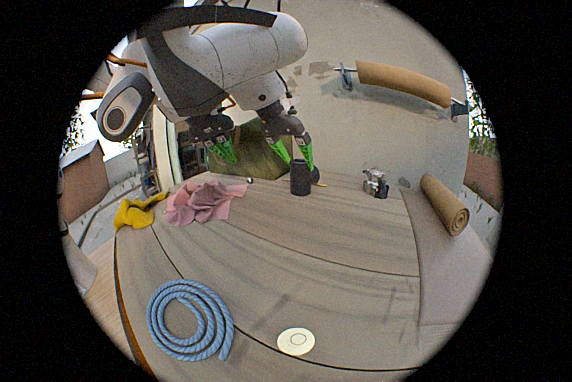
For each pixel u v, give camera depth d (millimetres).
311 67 408
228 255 204
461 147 161
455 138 173
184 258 185
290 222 281
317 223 273
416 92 183
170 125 1972
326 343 75
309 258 197
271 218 296
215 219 292
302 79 461
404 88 206
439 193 212
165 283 124
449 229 146
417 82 149
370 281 139
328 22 210
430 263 115
